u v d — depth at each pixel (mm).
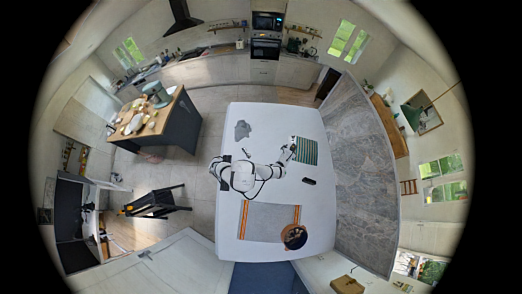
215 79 2195
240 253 822
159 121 1042
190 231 1368
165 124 1053
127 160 1821
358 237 543
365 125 613
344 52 1380
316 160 1107
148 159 1556
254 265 1292
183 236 1151
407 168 1024
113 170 1721
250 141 1171
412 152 887
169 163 1813
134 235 1282
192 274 632
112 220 1285
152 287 269
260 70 1985
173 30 913
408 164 1000
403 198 1027
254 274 1230
